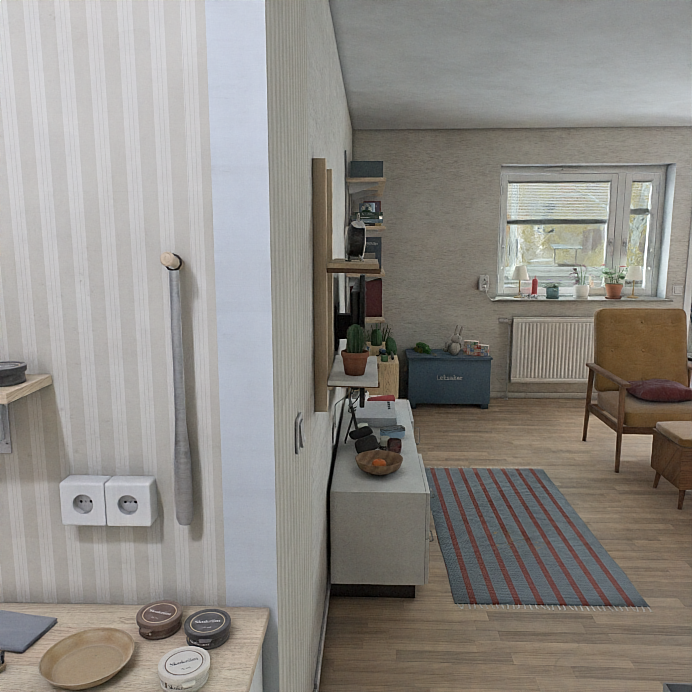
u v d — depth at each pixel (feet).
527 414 17.636
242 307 3.766
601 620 8.161
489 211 18.600
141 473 3.964
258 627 3.858
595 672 7.191
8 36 3.568
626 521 10.995
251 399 3.857
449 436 15.688
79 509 3.929
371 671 7.202
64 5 3.529
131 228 3.716
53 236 3.742
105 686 3.359
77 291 3.791
